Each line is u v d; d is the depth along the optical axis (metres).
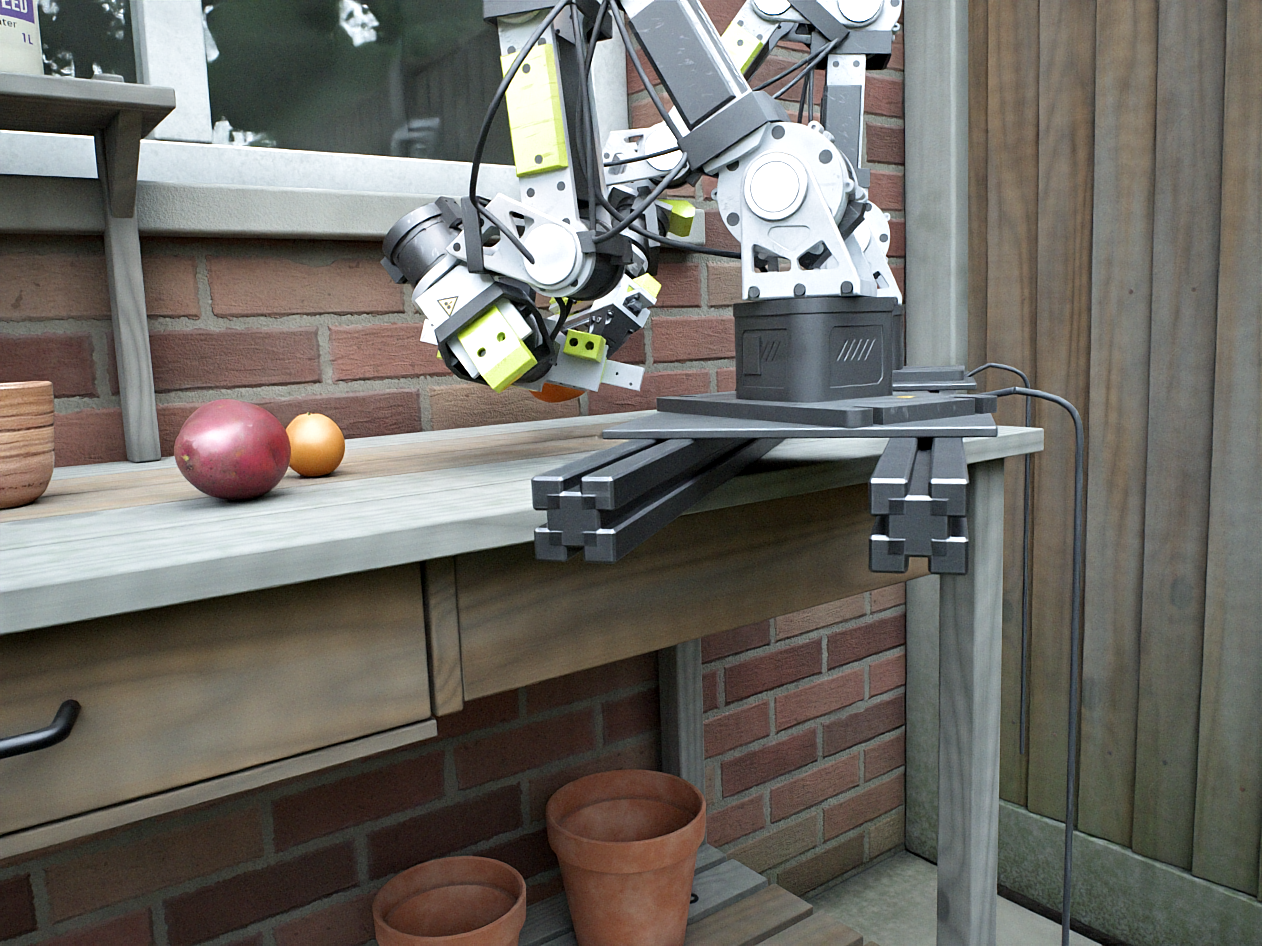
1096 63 1.394
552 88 0.678
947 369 0.993
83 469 0.912
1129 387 1.417
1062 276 1.477
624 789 1.263
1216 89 1.280
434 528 0.576
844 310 0.627
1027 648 1.602
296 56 2.491
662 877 1.106
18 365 0.927
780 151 0.624
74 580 0.468
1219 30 1.268
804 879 1.654
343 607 0.588
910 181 1.634
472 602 0.641
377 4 2.601
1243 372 1.289
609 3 0.652
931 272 1.621
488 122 0.602
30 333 0.930
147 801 0.533
